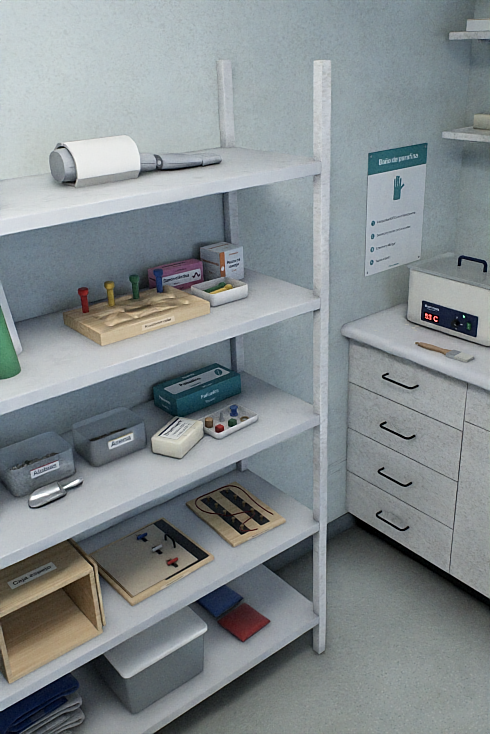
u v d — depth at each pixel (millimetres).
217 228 2098
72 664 1716
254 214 2168
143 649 1981
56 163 1535
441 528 2511
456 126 2629
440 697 2200
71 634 1773
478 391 2218
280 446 2555
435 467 2450
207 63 1916
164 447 1828
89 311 1760
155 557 2016
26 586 1658
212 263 1991
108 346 1626
